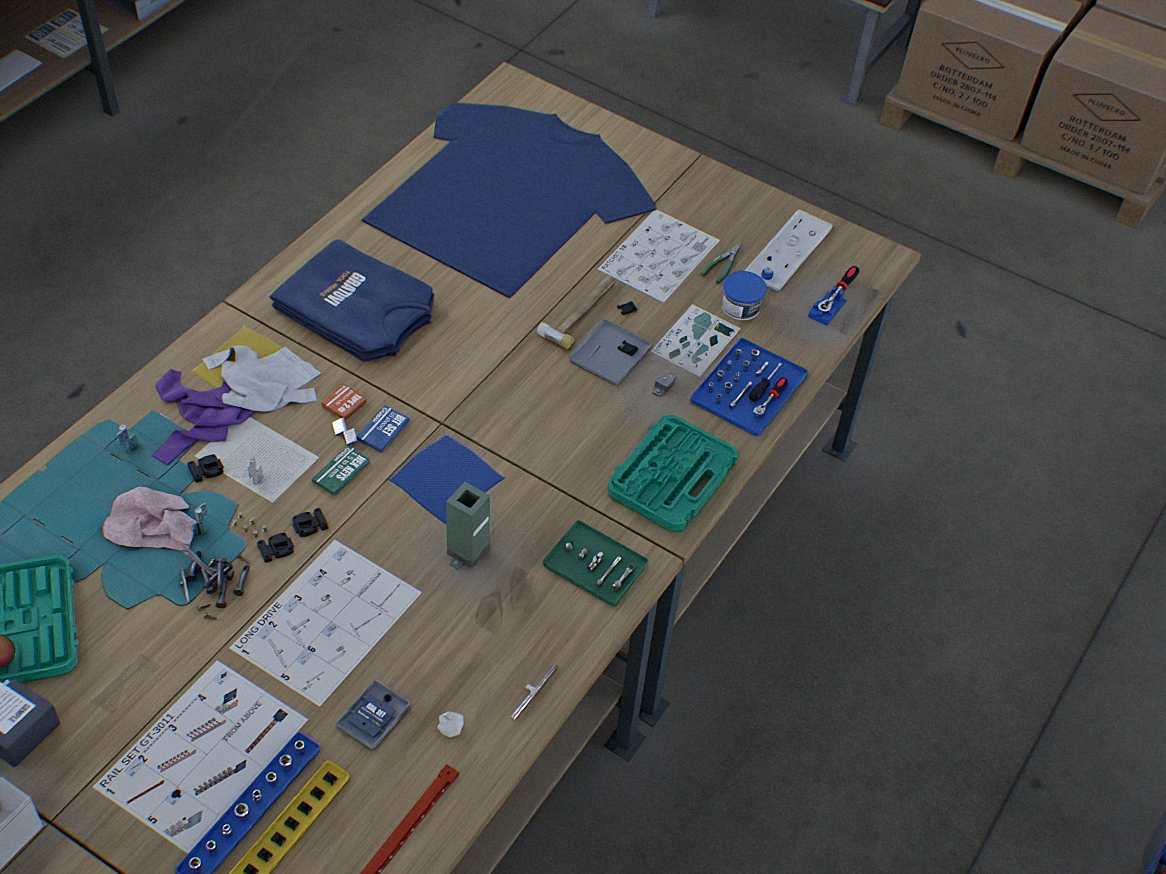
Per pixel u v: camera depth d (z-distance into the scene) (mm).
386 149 5663
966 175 5721
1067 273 5413
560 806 4043
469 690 3325
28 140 5581
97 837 3085
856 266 4171
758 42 6176
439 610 3451
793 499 4724
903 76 5723
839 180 5675
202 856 3065
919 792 4124
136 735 3231
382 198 4304
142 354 4969
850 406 4689
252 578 3482
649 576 3537
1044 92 5452
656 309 4083
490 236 4223
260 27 6072
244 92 5820
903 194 5641
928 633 4440
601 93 5931
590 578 3521
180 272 5210
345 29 6095
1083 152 5515
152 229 5333
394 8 6198
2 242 5253
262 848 3069
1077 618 4501
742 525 4376
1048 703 4317
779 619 4444
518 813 3787
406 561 3530
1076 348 5187
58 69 5489
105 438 3713
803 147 5784
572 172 4407
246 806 3100
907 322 5229
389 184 4342
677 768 4128
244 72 5894
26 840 3067
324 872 3057
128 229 5326
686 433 3778
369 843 3098
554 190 4355
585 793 4069
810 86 6015
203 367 3874
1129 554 4656
